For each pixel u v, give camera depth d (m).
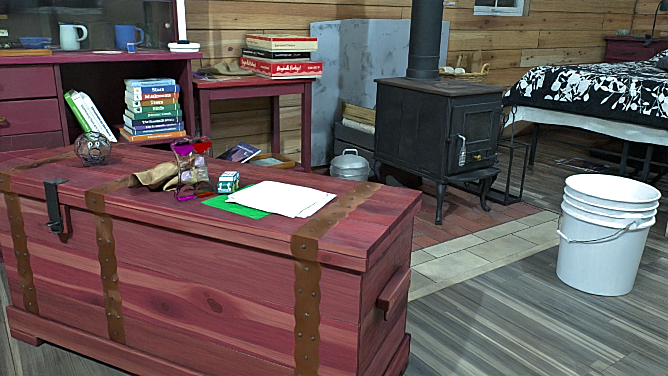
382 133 2.658
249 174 1.397
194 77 2.424
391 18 3.239
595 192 2.032
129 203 1.192
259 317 1.147
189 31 2.559
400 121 2.532
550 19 4.137
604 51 4.699
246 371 1.210
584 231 1.841
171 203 1.177
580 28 4.399
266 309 1.132
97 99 2.393
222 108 2.764
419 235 2.319
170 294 1.243
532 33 4.057
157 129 2.208
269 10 2.766
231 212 1.134
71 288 1.393
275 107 2.870
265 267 1.101
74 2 2.238
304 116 2.618
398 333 1.366
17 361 1.455
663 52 4.098
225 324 1.196
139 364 1.341
